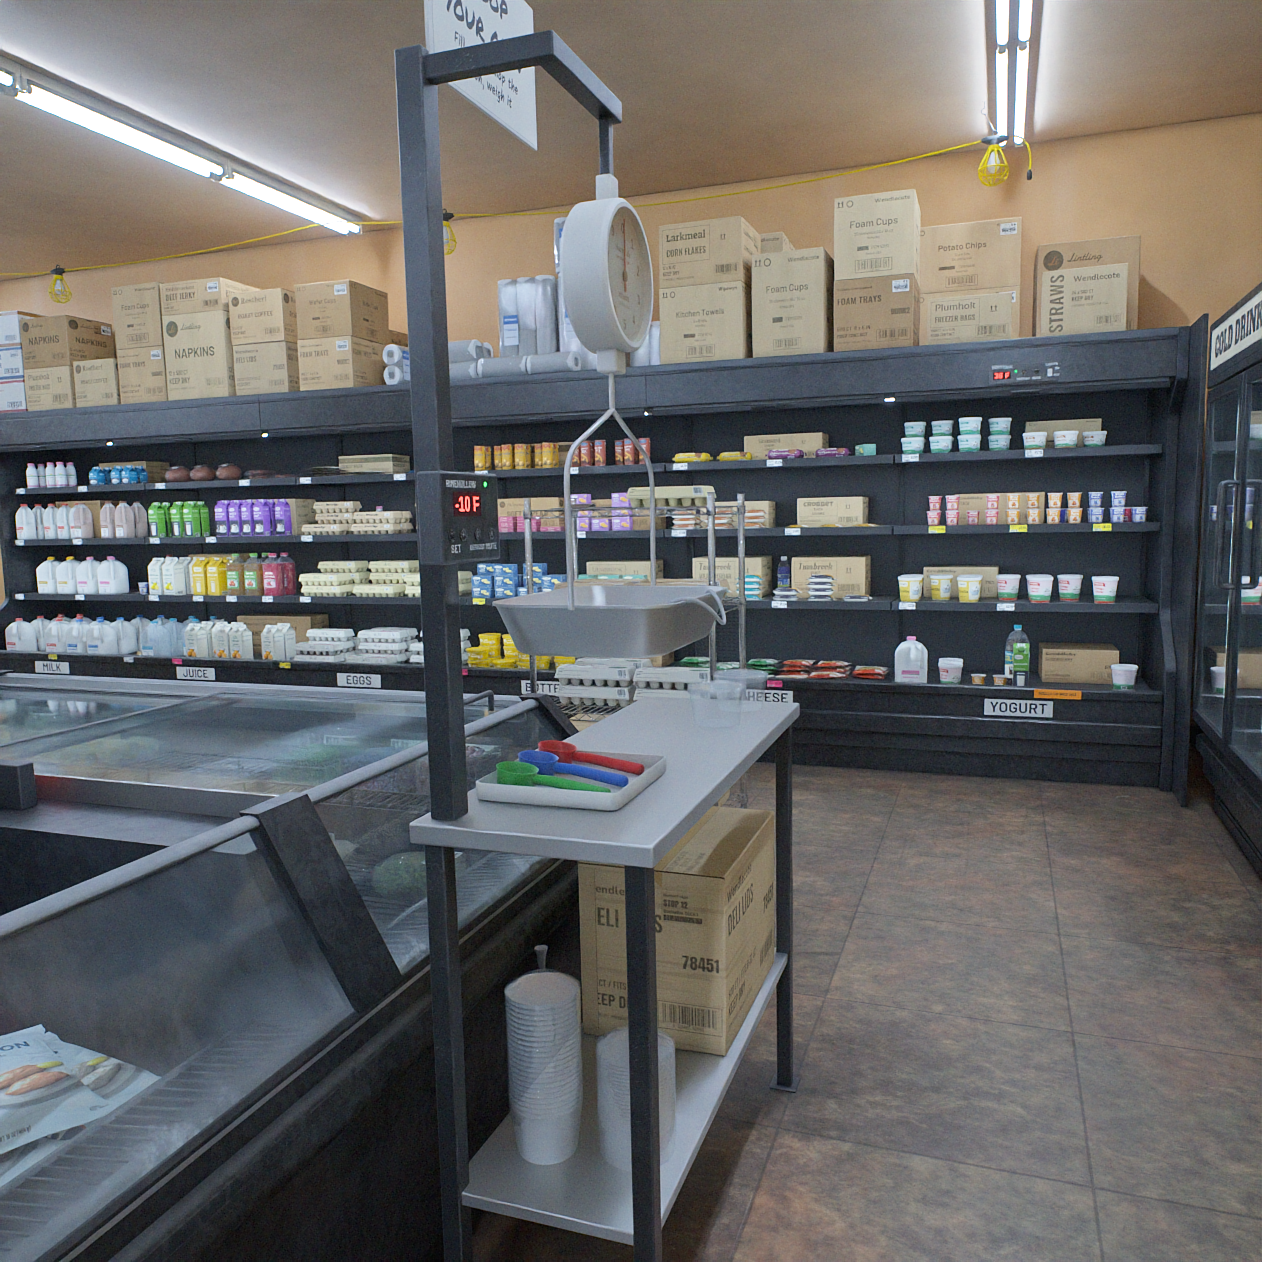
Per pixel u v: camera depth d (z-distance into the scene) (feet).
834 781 15.928
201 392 20.249
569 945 6.929
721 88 15.031
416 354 4.400
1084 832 13.203
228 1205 3.723
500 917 5.937
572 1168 5.015
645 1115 4.436
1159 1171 6.493
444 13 4.375
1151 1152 6.685
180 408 20.423
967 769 16.099
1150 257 17.202
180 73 14.137
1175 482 15.170
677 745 6.031
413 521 21.776
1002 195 17.852
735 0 12.445
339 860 5.015
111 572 22.616
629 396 17.202
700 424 19.387
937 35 13.487
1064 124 16.753
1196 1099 7.265
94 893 3.862
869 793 15.218
